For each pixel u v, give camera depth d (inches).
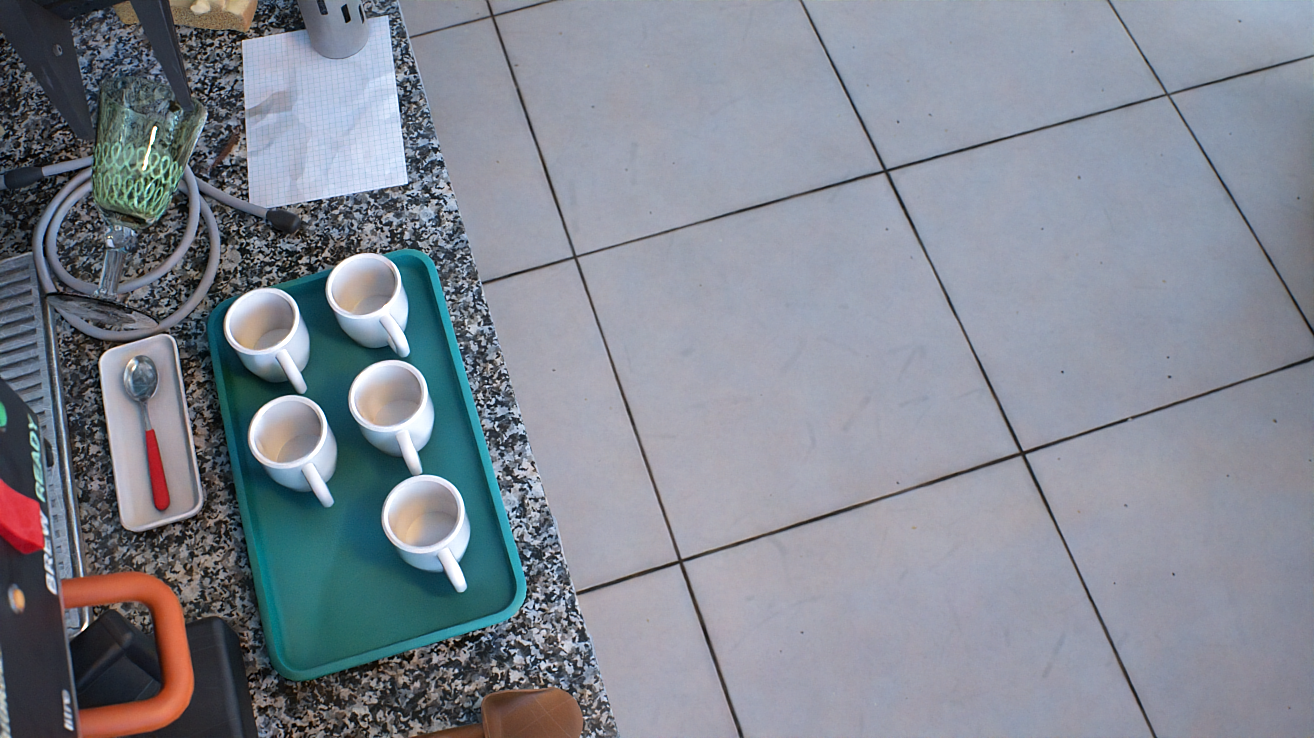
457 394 37.60
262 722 33.67
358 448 36.97
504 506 36.25
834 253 81.48
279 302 37.30
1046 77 87.43
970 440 75.65
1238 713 68.18
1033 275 80.51
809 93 87.11
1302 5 90.14
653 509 74.15
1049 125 85.63
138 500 36.37
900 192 83.43
